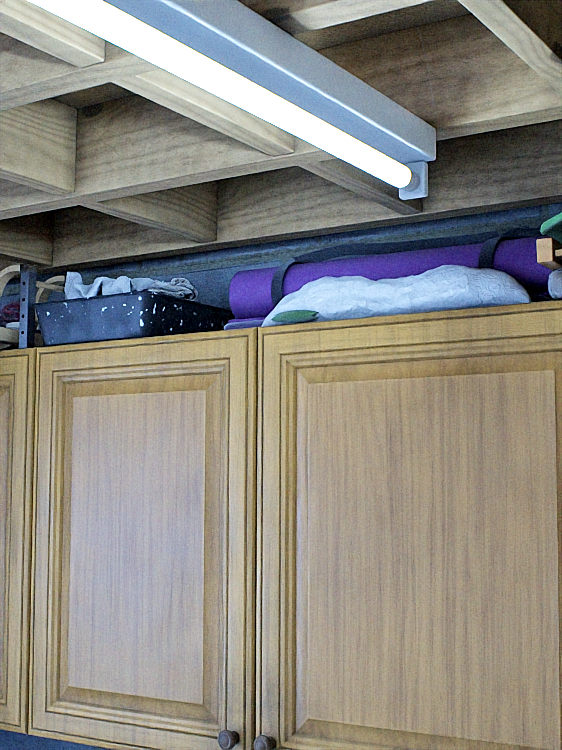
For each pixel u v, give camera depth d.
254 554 1.792
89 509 1.985
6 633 2.067
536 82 1.378
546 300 1.685
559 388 1.543
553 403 1.542
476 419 1.602
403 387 1.670
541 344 1.560
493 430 1.586
